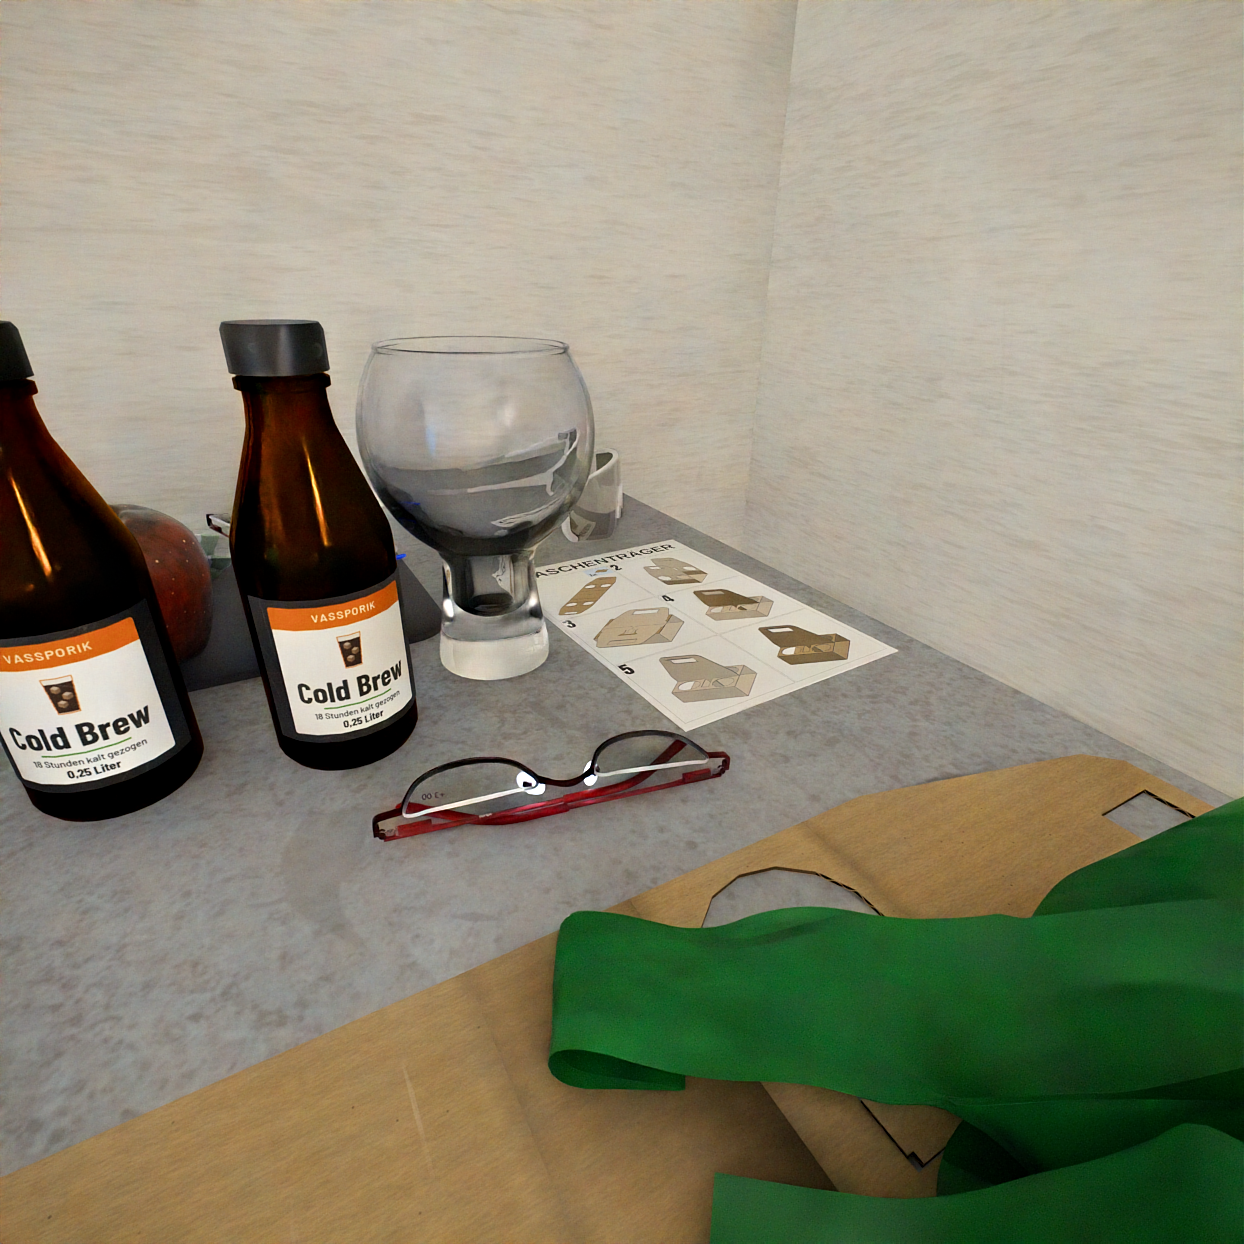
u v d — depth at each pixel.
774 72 0.619
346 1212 0.147
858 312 0.618
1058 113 0.451
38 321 0.448
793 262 0.671
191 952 0.205
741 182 0.646
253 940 0.209
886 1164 0.157
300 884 0.229
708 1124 0.164
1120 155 0.426
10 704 0.225
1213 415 0.414
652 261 0.635
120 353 0.475
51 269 0.441
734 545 0.830
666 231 0.630
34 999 0.191
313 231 0.500
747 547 0.826
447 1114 0.165
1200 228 0.401
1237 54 0.372
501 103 0.525
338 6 0.457
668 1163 0.156
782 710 0.326
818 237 0.638
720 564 0.491
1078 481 0.488
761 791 0.274
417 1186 0.152
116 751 0.243
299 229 0.496
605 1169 0.155
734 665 0.362
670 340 0.677
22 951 0.204
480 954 0.206
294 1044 0.181
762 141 0.640
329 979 0.198
